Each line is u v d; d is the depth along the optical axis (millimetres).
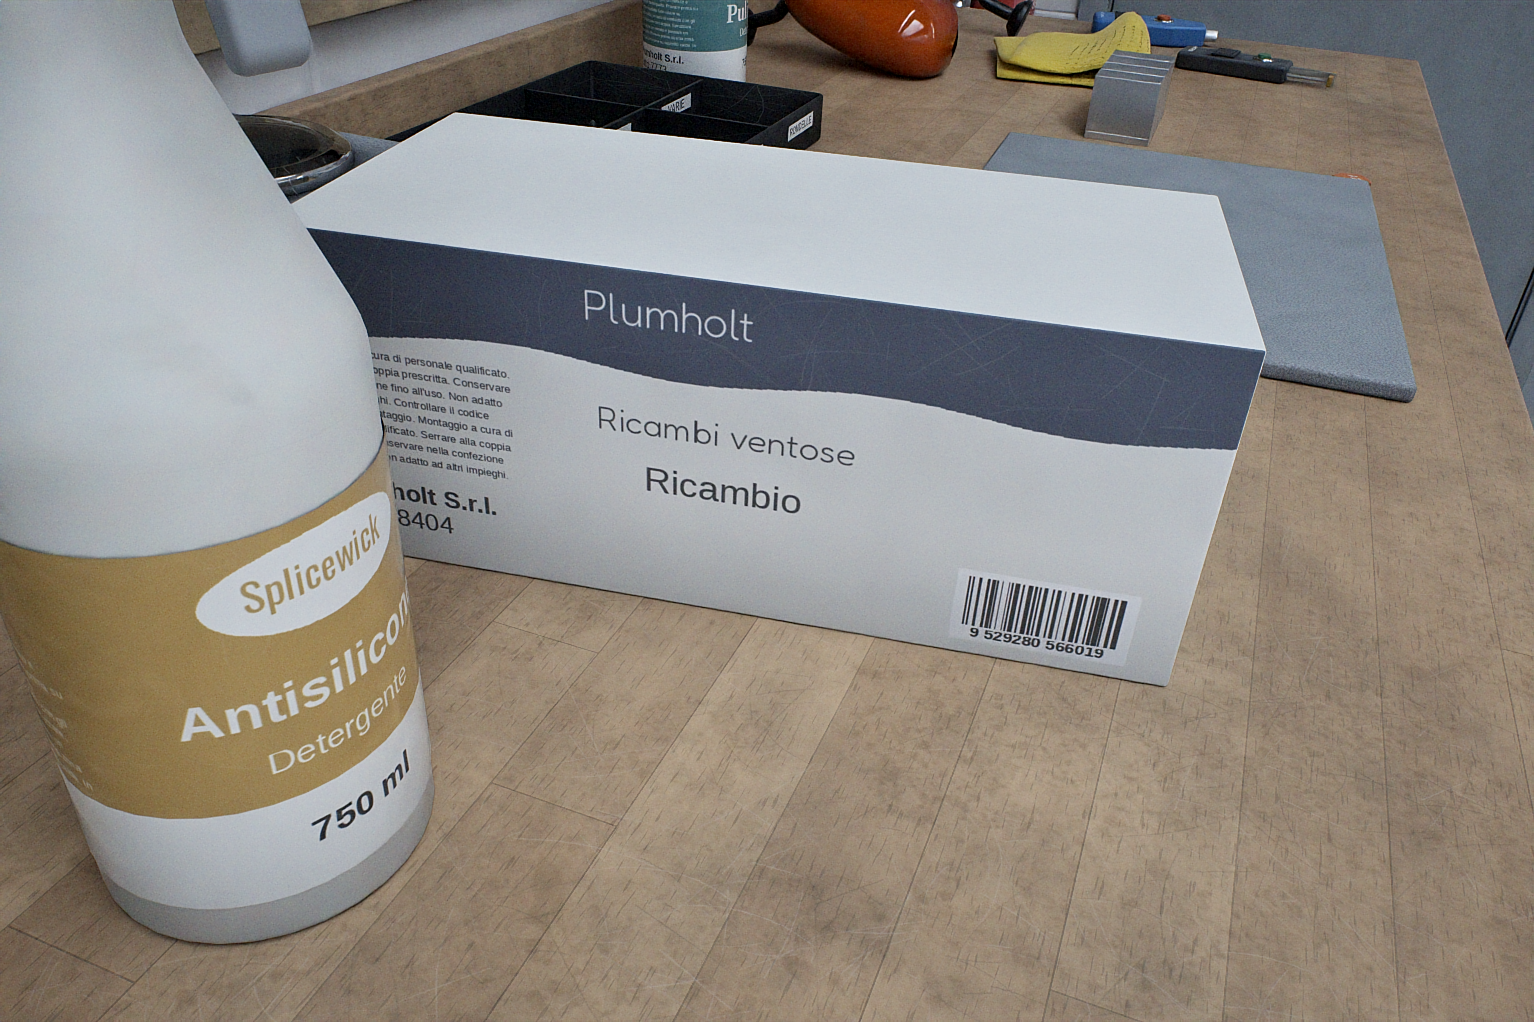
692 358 362
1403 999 294
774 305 347
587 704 369
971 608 388
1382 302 656
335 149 516
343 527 253
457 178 414
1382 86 1163
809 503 380
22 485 219
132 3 206
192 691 246
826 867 320
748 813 335
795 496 380
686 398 370
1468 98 2091
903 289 347
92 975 282
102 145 207
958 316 337
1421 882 325
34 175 205
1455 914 316
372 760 285
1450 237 787
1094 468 353
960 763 355
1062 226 401
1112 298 349
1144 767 357
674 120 840
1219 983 295
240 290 223
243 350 223
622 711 367
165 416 217
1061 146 891
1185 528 356
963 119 983
